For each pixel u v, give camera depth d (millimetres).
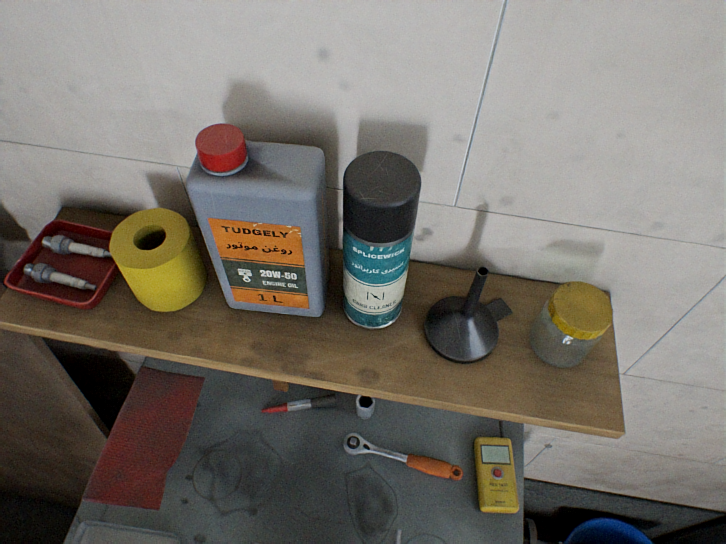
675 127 421
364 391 534
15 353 816
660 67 383
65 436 1069
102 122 530
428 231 580
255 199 421
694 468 1020
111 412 1393
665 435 915
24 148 584
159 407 917
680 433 898
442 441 899
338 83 444
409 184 420
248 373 549
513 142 462
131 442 881
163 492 836
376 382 534
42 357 809
